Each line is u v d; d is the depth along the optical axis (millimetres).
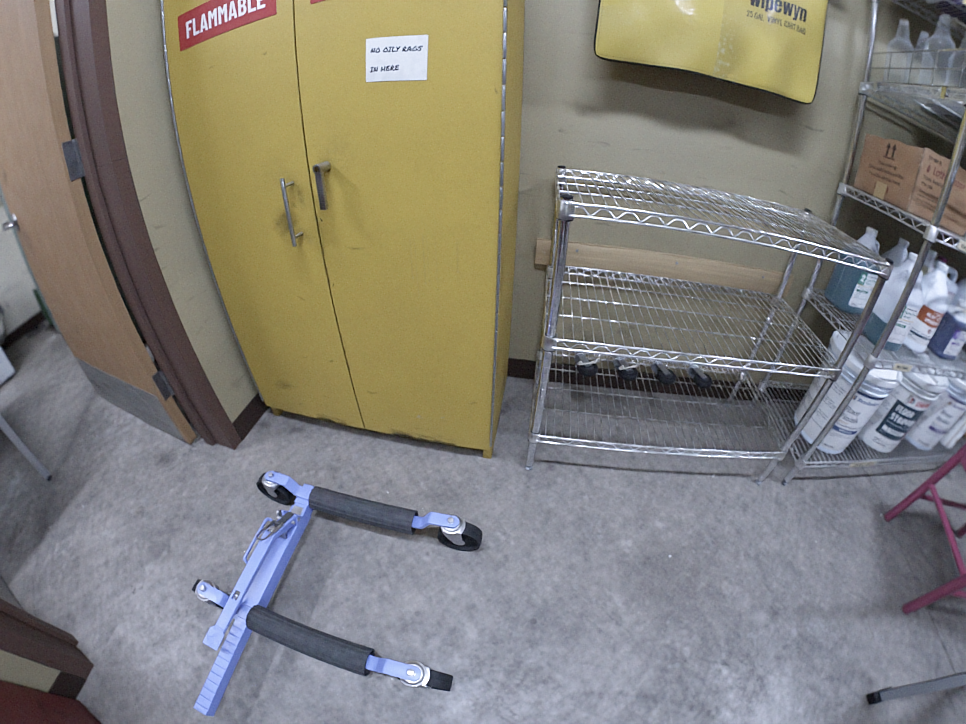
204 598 641
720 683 556
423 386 1065
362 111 669
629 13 709
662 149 984
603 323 1365
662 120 935
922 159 481
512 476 1169
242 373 1240
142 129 670
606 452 1239
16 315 1732
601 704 577
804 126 804
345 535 974
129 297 840
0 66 417
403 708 584
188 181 825
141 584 710
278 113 692
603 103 950
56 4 362
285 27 577
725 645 639
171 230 853
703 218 1067
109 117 560
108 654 497
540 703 596
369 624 759
